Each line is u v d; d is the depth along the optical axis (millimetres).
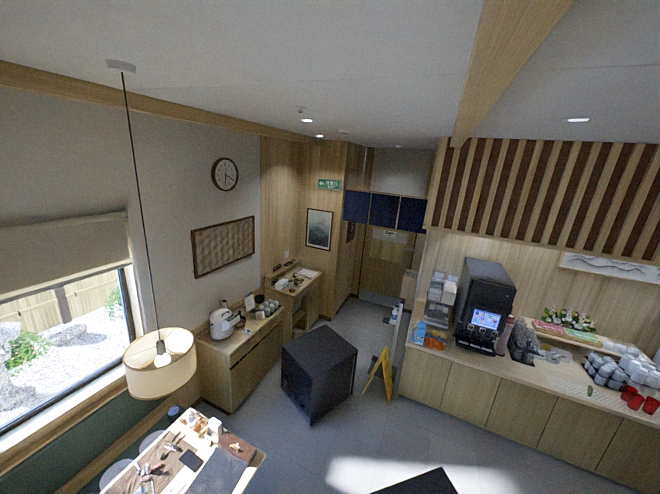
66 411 1679
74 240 1566
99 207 1667
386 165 4426
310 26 561
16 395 2743
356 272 5154
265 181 3189
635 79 707
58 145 1439
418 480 1581
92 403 1841
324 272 4279
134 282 1950
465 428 2798
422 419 2860
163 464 1669
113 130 1660
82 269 1627
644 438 2175
